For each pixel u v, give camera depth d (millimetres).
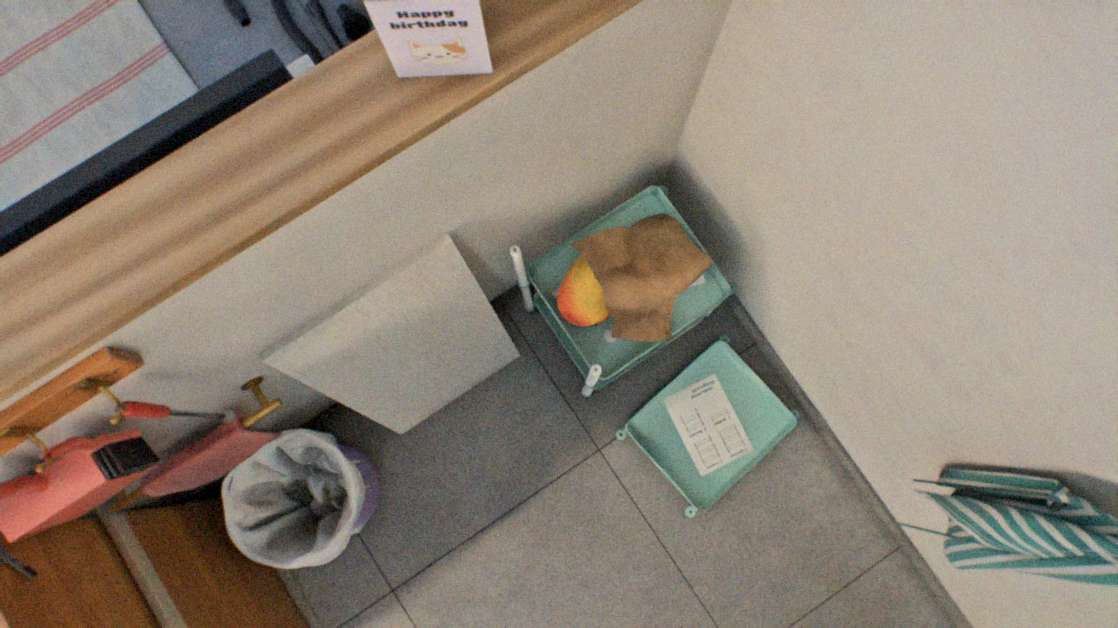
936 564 1759
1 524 1052
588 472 1907
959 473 1294
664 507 1895
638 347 1601
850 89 983
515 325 1963
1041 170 778
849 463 1847
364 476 1733
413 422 1892
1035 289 894
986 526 1096
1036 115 742
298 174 844
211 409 1336
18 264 829
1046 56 693
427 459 1911
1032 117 748
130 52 2058
